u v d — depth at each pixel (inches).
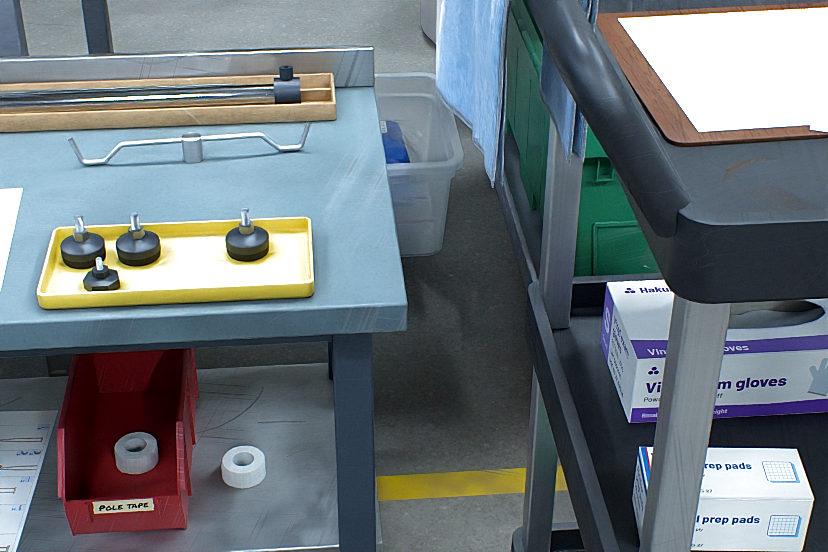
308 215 52.24
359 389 51.48
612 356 47.11
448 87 37.47
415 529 68.46
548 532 55.64
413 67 117.48
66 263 48.68
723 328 30.62
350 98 61.29
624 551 40.02
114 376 66.98
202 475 62.60
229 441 64.69
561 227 47.26
